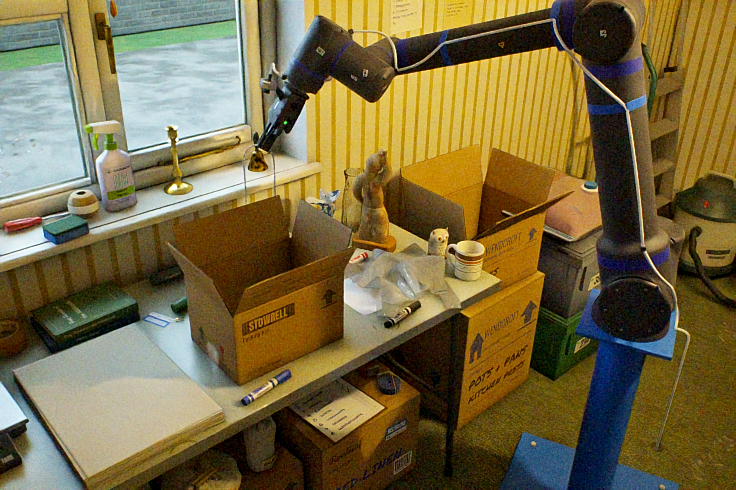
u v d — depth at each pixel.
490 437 2.565
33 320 1.796
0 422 1.444
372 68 1.666
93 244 1.902
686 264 3.537
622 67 1.411
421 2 2.382
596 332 1.858
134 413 1.501
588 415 2.050
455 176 2.585
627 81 1.422
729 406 2.745
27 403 1.559
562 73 3.118
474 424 2.621
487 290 2.033
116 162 1.912
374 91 1.672
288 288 1.586
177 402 1.534
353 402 2.217
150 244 2.023
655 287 1.551
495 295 2.471
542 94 3.074
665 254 1.562
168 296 1.944
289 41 2.178
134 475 1.390
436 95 2.611
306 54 1.692
